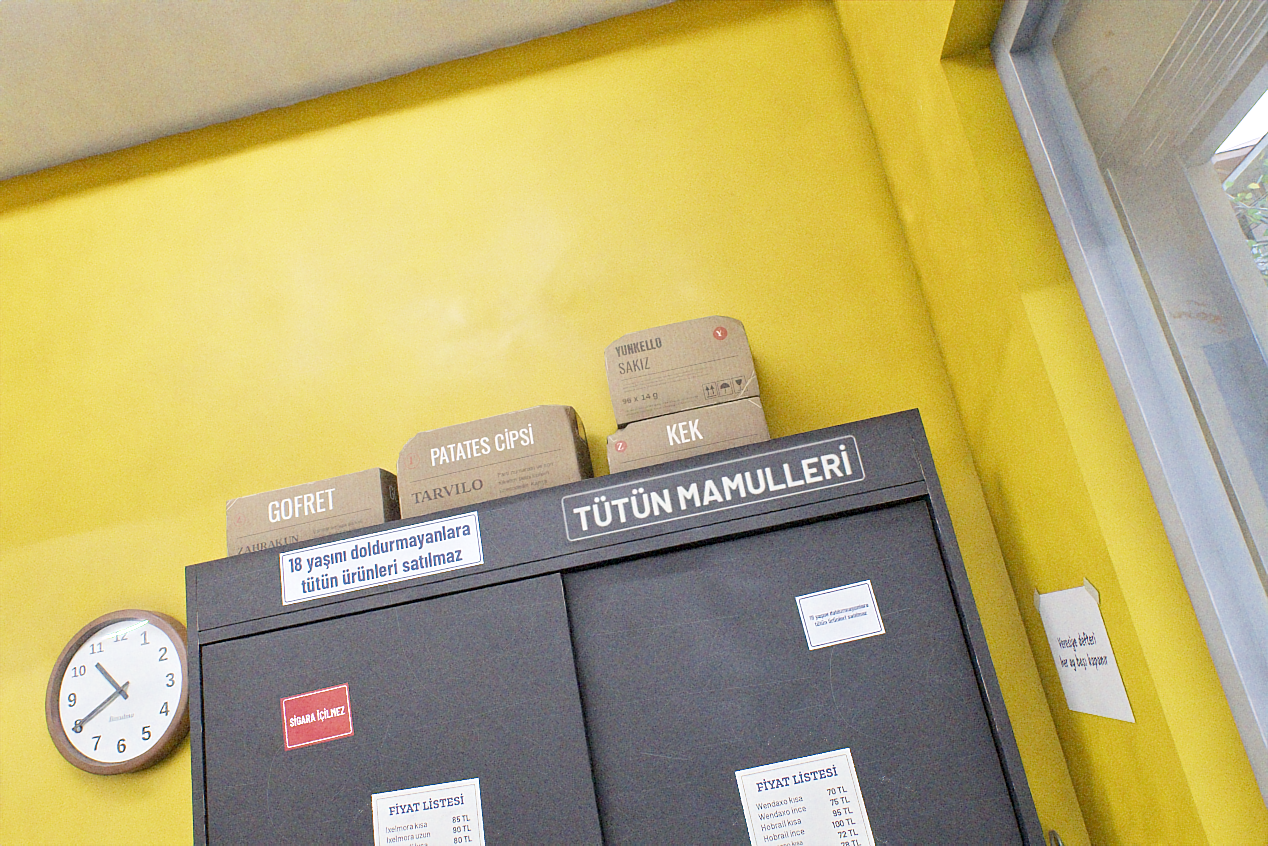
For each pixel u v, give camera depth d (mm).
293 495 1366
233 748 1237
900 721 1134
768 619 1193
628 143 1625
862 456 1210
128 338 1676
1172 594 917
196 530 1547
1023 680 1283
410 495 1337
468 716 1199
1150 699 915
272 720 1239
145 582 1535
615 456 1302
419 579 1259
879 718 1139
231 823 1209
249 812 1209
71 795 1453
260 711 1245
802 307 1488
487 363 1549
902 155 1395
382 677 1232
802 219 1531
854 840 1105
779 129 1585
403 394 1557
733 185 1569
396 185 1677
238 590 1296
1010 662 1292
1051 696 1244
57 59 1567
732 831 1130
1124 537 939
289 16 1569
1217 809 860
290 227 1688
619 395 1325
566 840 1138
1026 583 1244
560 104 1670
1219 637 870
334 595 1272
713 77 1635
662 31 1680
